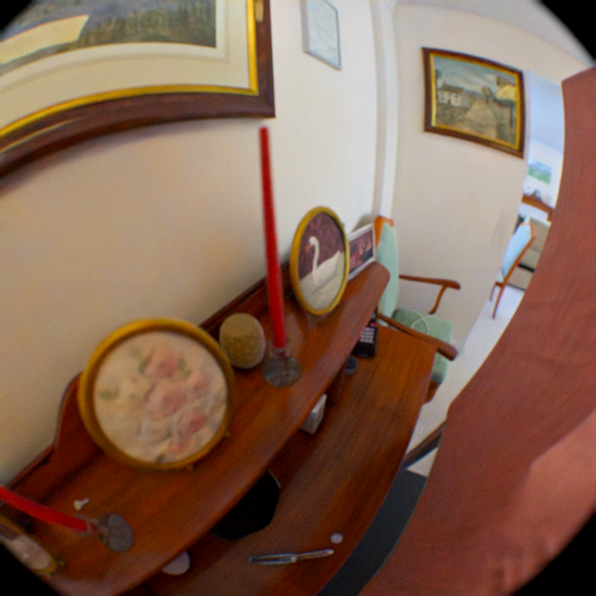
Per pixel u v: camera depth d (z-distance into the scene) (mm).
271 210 239
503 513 89
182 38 192
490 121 750
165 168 297
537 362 197
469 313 1404
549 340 182
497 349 357
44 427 193
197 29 197
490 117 736
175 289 386
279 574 248
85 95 141
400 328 993
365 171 989
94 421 151
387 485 428
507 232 1005
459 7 336
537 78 369
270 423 320
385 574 174
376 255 980
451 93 802
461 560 79
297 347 446
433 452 1015
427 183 1208
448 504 217
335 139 676
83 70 119
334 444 550
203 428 264
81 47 93
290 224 621
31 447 160
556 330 170
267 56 309
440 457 386
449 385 1385
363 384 706
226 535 292
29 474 116
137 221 291
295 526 364
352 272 633
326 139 632
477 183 1006
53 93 106
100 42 109
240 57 285
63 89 114
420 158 1153
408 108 1020
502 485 130
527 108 537
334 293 517
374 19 586
